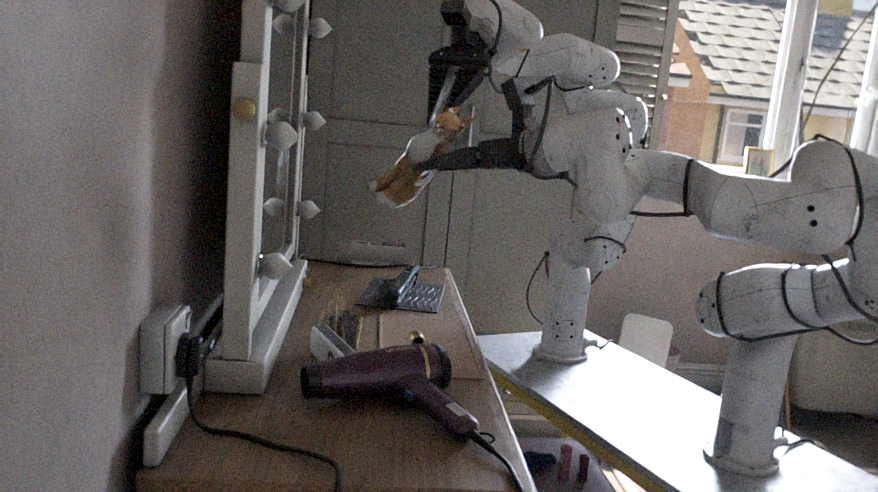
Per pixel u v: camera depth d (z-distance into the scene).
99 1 0.675
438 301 1.658
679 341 3.411
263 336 1.180
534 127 1.042
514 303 2.669
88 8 0.651
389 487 0.867
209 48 1.125
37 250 0.587
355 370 1.063
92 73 0.672
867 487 1.228
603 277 3.315
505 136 2.539
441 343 1.380
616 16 2.494
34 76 0.559
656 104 3.000
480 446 0.991
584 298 1.688
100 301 0.738
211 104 1.168
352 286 1.725
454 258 2.607
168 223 0.969
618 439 1.322
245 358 1.067
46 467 0.634
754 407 1.225
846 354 3.013
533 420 2.780
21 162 0.549
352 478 0.878
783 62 3.395
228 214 1.024
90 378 0.725
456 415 1.003
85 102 0.661
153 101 0.863
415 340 1.360
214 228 1.263
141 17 0.797
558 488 1.510
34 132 0.566
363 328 1.431
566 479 1.532
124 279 0.807
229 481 0.847
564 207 2.616
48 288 0.613
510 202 2.594
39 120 0.573
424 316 1.547
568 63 1.500
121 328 0.809
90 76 0.668
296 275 1.572
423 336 1.410
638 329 2.980
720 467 1.251
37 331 0.598
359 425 1.018
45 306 0.609
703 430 1.395
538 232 2.625
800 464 1.291
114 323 0.785
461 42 1.309
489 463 0.946
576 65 1.507
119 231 0.779
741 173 3.468
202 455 0.896
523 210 2.604
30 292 0.580
